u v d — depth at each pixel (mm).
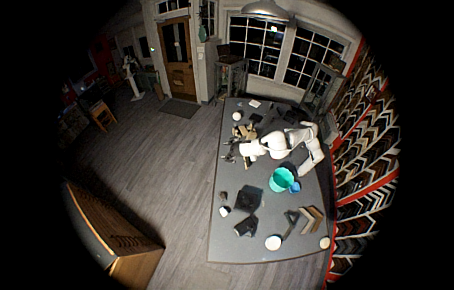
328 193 1737
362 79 1259
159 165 2024
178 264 1121
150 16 1552
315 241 687
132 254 624
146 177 1865
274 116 1577
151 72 2828
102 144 2232
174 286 906
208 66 2388
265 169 1110
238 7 1654
